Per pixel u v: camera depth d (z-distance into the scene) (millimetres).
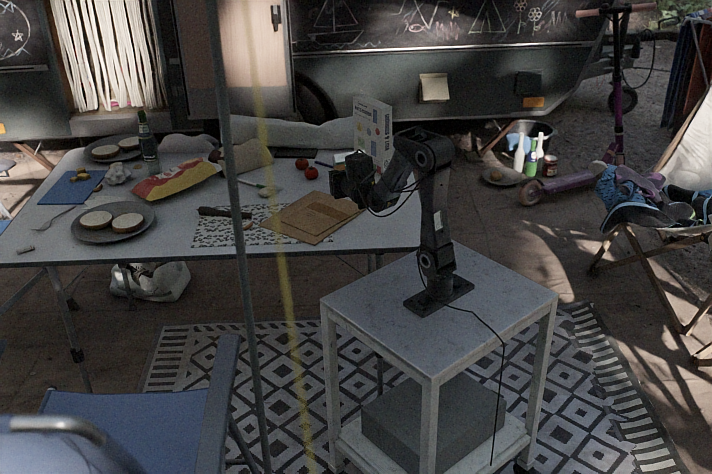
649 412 2266
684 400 2352
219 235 2035
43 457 976
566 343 2623
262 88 3554
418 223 2075
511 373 2489
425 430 1565
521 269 3076
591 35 3608
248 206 2188
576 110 4774
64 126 3673
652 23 6668
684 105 3466
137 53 3589
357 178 1784
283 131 2525
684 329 2637
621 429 2240
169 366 2563
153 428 1737
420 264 1678
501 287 1757
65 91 3704
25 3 3341
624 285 2948
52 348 2673
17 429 828
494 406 1906
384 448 1890
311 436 2250
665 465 2092
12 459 975
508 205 3596
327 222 2070
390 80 3663
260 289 2990
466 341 1576
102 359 2613
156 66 3629
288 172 2405
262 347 2645
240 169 2396
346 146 2548
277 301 2913
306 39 3524
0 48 3442
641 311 2787
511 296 1722
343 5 3450
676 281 2966
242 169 2400
